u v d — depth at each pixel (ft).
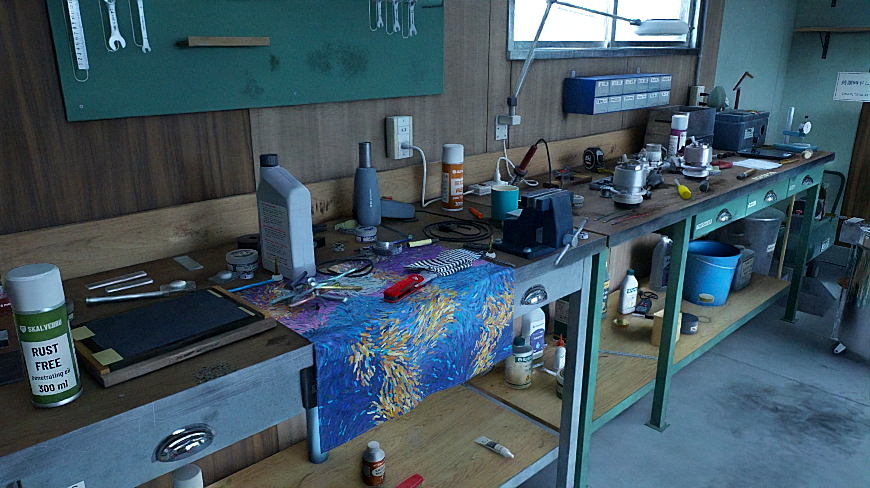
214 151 5.166
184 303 3.905
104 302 4.114
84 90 4.375
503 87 7.398
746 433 7.637
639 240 10.573
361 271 4.711
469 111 7.099
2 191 4.220
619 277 10.385
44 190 4.389
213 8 4.852
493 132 7.456
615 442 7.462
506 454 6.099
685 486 6.727
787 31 12.945
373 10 5.858
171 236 5.009
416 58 6.339
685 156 7.800
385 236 5.571
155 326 3.591
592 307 5.966
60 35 4.204
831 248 13.465
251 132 5.350
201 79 4.912
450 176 6.290
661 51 9.551
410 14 6.040
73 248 4.536
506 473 5.925
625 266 10.441
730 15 11.010
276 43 5.272
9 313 3.971
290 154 5.655
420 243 5.275
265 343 3.603
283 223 4.413
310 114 5.704
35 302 2.814
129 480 3.106
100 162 4.594
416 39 6.284
